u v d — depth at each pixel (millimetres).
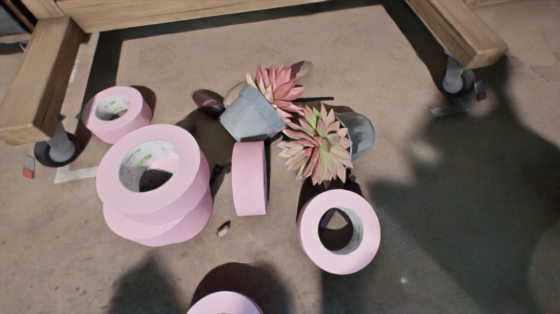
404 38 736
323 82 653
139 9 578
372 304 405
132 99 568
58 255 450
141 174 365
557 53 694
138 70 686
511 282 417
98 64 701
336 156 433
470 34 506
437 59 690
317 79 659
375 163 532
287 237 459
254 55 710
